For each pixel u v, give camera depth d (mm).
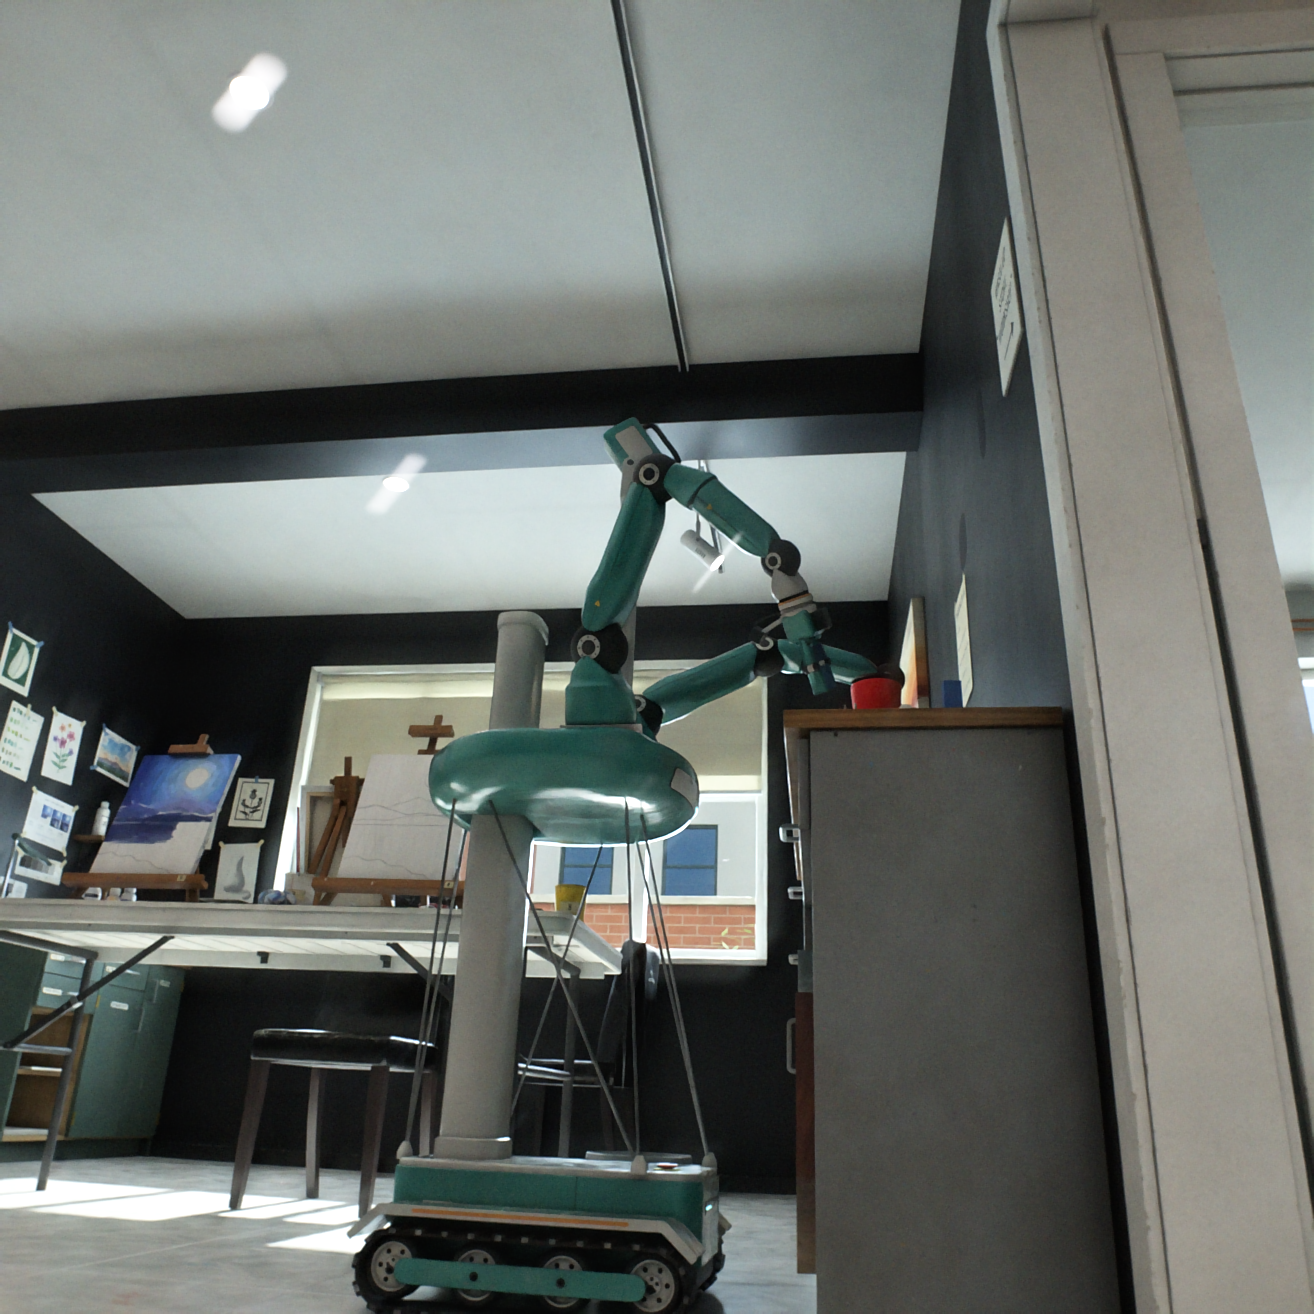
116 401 4043
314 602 5649
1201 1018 1245
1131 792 1359
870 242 3168
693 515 4680
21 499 4649
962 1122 1422
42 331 3672
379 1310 1627
